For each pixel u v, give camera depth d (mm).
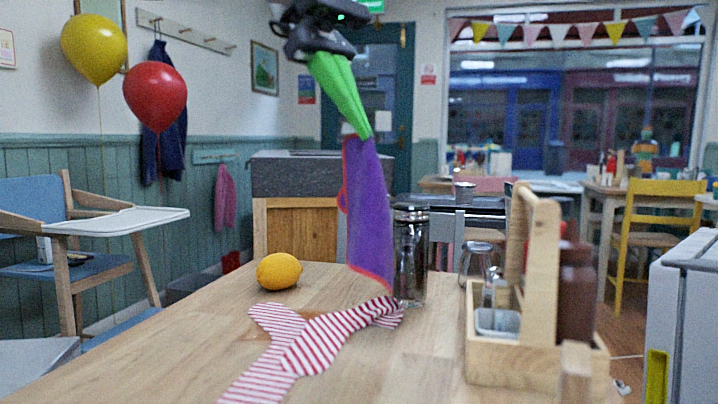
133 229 1432
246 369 590
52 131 1946
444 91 4210
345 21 637
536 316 532
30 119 1847
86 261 1691
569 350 450
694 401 706
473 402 523
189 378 566
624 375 2032
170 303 2627
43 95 1897
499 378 553
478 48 4084
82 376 568
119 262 1716
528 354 540
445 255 3996
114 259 1728
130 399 520
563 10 3875
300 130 4536
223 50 3183
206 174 3090
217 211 3093
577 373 409
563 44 3910
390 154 4351
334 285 927
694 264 693
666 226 3347
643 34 3686
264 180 2079
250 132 3668
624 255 2661
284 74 4259
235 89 3406
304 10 580
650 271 732
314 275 991
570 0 3788
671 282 713
